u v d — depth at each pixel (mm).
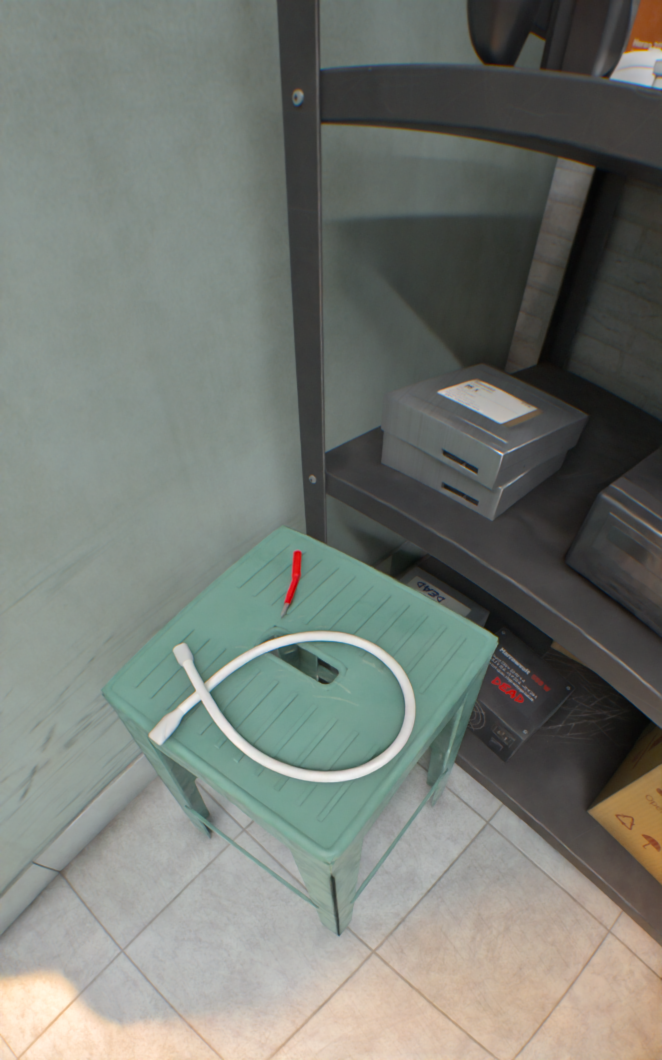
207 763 351
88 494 367
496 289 476
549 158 299
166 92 122
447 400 369
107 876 763
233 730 350
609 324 477
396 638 391
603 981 722
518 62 177
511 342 605
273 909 755
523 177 314
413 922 753
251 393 405
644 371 504
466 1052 686
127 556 459
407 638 391
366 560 856
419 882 774
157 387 329
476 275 434
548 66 88
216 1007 702
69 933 729
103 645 525
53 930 729
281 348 379
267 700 369
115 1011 691
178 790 551
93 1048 669
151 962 720
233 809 807
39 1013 681
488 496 397
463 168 276
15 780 548
